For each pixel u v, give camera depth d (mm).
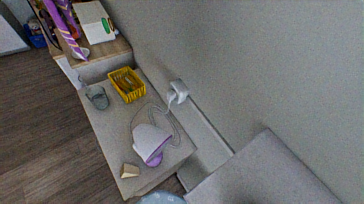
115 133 720
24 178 1294
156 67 736
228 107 420
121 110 787
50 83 1808
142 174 644
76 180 1334
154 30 589
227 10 298
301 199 264
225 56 352
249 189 261
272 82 285
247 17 272
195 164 877
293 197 264
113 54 870
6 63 1875
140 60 898
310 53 219
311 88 237
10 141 1428
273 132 331
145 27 645
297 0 206
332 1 181
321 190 276
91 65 846
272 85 287
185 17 409
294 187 273
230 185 261
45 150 1426
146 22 617
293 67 245
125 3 715
